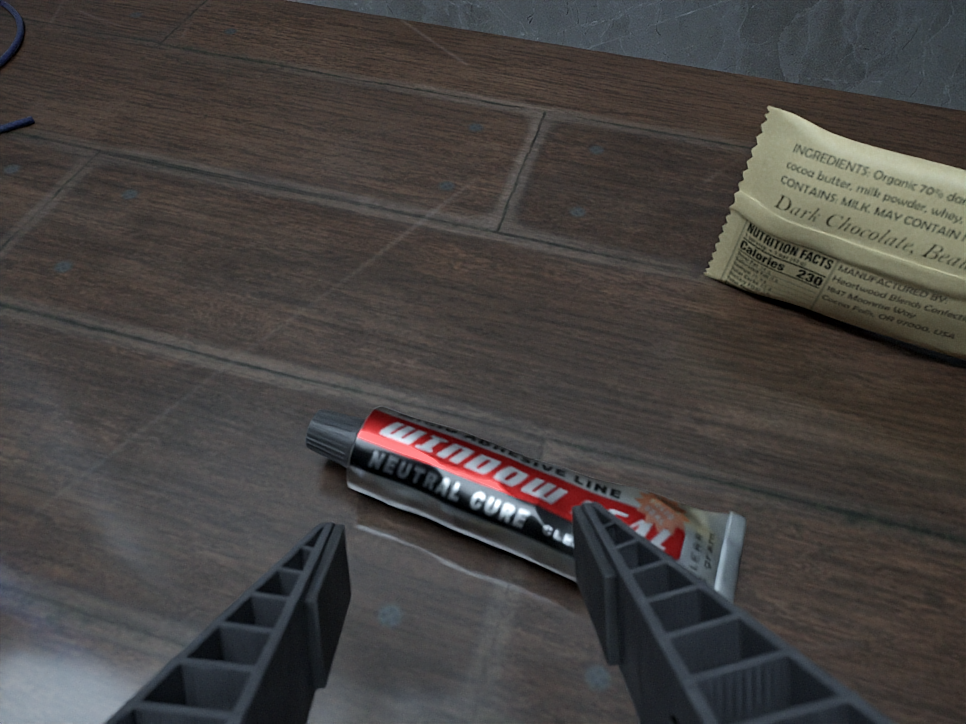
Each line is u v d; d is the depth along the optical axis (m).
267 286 0.252
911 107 0.329
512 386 0.227
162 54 0.344
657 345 0.239
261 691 0.090
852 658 0.178
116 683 0.171
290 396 0.223
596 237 0.271
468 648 0.177
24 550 0.191
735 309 0.249
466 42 0.357
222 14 0.369
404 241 0.267
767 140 0.218
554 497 0.182
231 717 0.083
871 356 0.238
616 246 0.268
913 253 0.210
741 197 0.232
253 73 0.336
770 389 0.228
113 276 0.253
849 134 0.315
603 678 0.174
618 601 0.116
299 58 0.345
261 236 0.267
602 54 0.353
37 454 0.209
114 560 0.189
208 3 0.376
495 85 0.334
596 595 0.125
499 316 0.245
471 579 0.188
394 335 0.239
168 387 0.224
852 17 0.313
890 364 0.236
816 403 0.225
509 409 0.222
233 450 0.211
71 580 0.186
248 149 0.300
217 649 0.105
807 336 0.242
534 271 0.259
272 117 0.314
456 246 0.266
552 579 0.189
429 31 0.363
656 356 0.236
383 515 0.199
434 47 0.353
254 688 0.088
